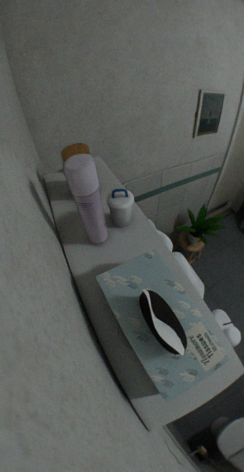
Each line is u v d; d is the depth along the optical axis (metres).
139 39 0.439
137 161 0.943
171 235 1.829
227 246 2.030
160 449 0.124
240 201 2.174
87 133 0.707
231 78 0.684
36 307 0.112
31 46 0.339
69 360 0.114
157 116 0.770
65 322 0.161
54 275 0.212
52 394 0.062
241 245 2.013
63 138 0.677
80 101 0.585
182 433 0.815
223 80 0.688
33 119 0.559
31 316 0.097
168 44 0.478
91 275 0.340
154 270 0.276
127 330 0.225
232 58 0.567
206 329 0.212
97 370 0.166
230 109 0.878
